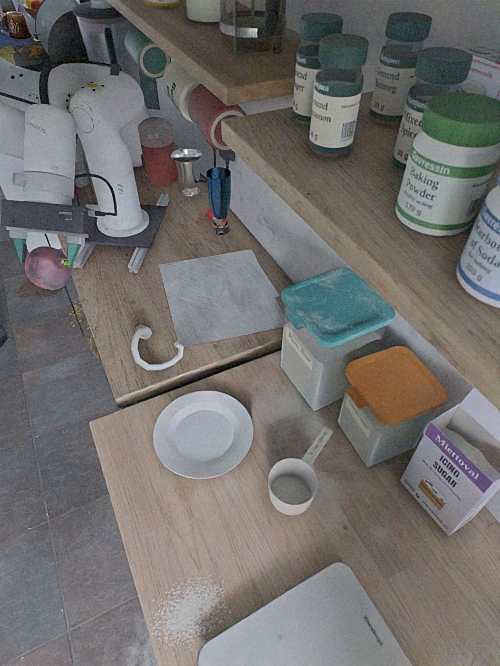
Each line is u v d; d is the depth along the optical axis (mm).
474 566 631
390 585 613
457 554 641
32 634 1336
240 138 494
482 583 617
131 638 1330
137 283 1030
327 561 632
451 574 624
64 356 2056
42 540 1513
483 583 617
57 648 1314
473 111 320
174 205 1257
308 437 764
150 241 1096
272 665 538
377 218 388
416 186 352
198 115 790
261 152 470
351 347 726
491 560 637
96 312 964
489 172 335
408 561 634
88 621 1360
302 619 569
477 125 307
